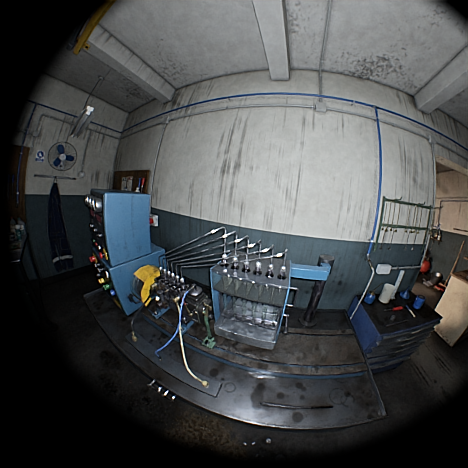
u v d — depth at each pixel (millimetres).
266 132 988
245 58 818
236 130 1023
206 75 1000
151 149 1187
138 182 1181
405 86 695
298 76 931
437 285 1547
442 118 695
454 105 498
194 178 1087
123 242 457
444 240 1835
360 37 420
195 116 1084
